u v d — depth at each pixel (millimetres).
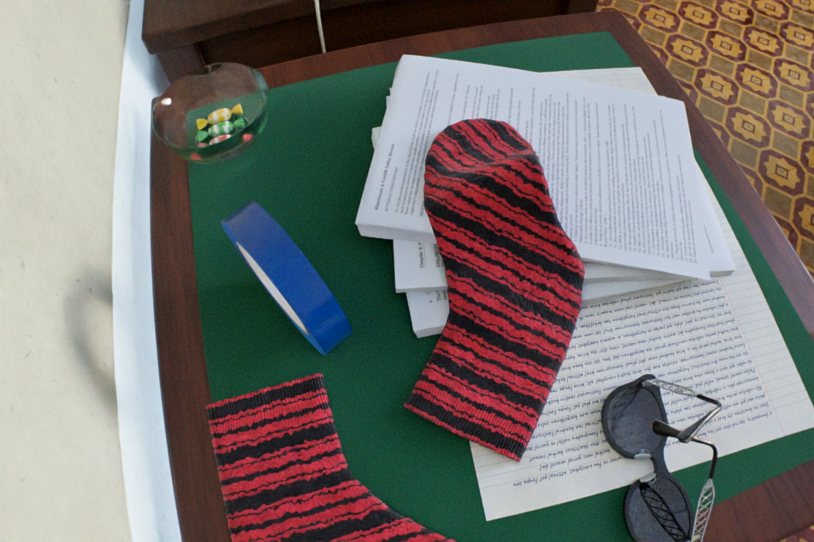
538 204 369
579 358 378
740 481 333
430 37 541
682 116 453
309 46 619
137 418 355
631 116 451
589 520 325
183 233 428
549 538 321
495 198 372
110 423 313
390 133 437
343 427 356
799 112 1489
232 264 413
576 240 390
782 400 359
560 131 440
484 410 352
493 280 376
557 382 370
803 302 398
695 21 1691
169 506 361
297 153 465
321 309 298
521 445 342
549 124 443
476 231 381
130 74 509
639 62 530
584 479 338
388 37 642
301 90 503
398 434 354
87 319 319
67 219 320
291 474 333
